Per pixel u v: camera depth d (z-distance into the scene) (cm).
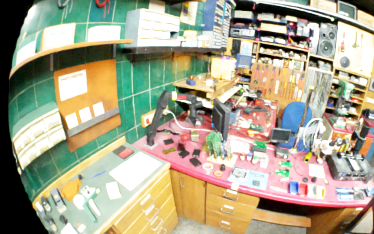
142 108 125.7
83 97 68.3
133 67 106.6
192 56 188.2
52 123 38.7
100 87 80.2
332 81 242.0
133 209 64.1
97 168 75.3
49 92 43.6
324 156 103.7
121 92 100.7
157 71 135.0
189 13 156.5
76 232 25.7
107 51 80.3
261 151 129.0
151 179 81.9
